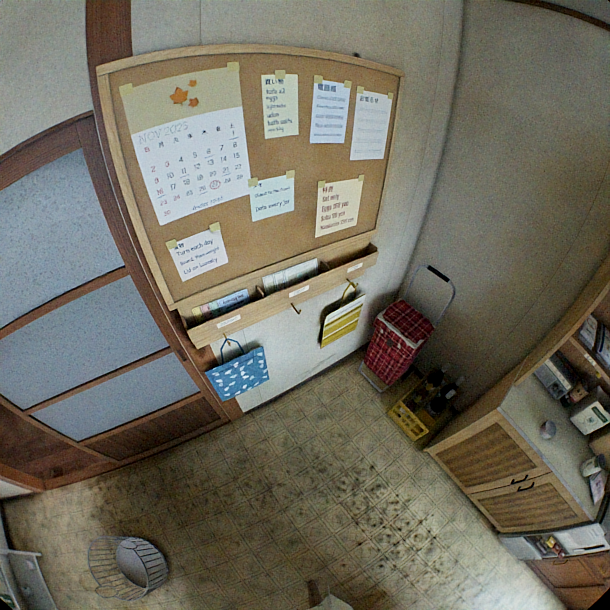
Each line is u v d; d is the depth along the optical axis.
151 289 0.675
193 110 0.423
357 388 1.723
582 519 0.292
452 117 0.849
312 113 0.572
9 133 0.197
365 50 0.501
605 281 0.404
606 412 0.443
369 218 0.987
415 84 0.660
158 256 0.600
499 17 0.352
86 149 0.355
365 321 1.649
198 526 0.992
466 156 0.895
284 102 0.515
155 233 0.558
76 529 0.724
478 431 0.886
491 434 0.815
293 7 0.340
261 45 0.379
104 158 0.384
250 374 1.131
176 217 0.566
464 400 1.412
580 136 0.399
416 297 1.546
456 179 0.998
